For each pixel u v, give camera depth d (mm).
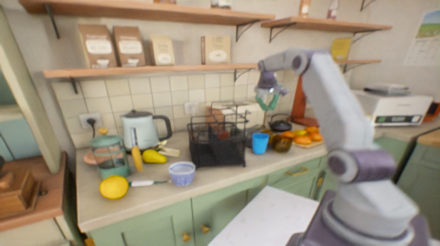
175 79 1097
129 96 1026
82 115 959
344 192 367
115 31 828
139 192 658
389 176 351
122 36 833
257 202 728
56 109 931
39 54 828
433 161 1032
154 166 822
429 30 1345
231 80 1256
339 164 368
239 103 1254
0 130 848
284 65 570
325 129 416
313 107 452
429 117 1270
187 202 707
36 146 930
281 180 967
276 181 950
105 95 976
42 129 746
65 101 913
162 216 681
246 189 828
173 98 1136
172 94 1124
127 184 649
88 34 770
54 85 872
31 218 570
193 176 688
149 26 963
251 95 1375
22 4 647
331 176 1125
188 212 730
